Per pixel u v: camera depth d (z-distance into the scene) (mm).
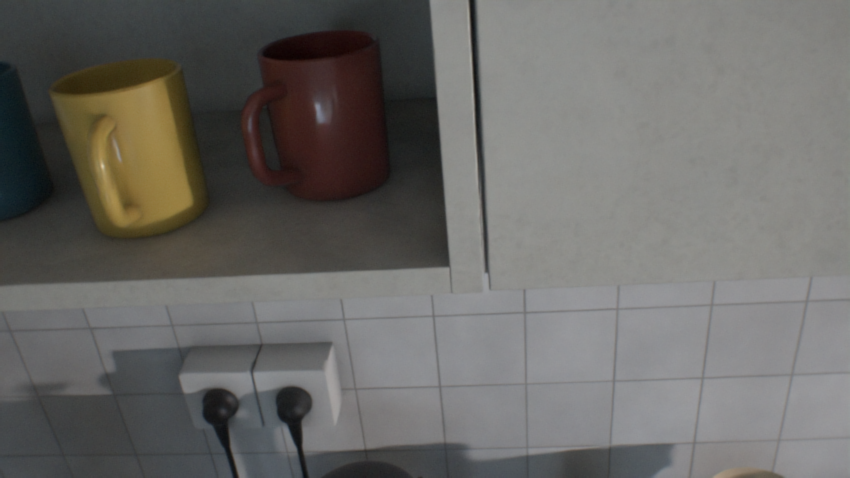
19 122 493
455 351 826
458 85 350
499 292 786
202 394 812
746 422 853
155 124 432
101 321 834
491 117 356
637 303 783
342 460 917
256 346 833
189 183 463
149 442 921
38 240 470
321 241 436
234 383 801
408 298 796
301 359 805
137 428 911
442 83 349
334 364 832
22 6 644
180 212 462
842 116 346
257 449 916
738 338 797
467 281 401
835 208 369
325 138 460
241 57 656
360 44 497
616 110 351
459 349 825
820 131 350
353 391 862
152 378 870
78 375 875
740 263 387
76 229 480
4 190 492
